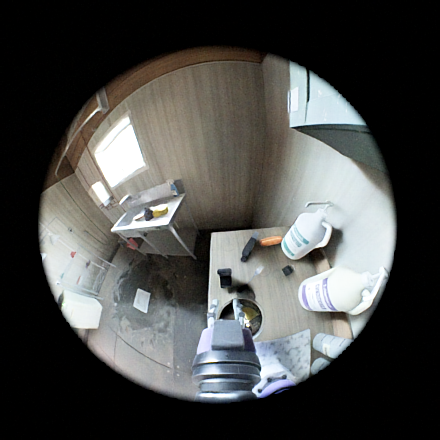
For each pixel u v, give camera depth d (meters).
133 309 0.662
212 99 0.323
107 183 0.739
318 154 0.187
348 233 0.122
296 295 0.222
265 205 0.928
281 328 0.148
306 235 0.235
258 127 0.503
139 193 0.981
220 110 0.408
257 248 0.427
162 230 1.577
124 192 0.938
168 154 0.697
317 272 0.248
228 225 1.555
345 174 0.099
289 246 0.333
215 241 0.493
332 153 0.118
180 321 0.668
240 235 0.501
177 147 0.657
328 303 0.080
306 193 0.343
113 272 1.072
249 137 0.593
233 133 0.577
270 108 0.293
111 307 0.540
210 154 0.742
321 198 0.249
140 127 0.398
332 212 0.197
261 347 0.111
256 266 0.362
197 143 0.650
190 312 0.764
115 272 1.081
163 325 0.595
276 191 0.662
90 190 0.509
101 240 1.090
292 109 0.060
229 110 0.405
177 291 0.967
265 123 0.454
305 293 0.185
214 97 0.307
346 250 0.124
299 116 0.059
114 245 1.464
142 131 0.438
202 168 0.854
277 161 0.533
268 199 0.836
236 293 0.292
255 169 0.845
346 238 0.130
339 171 0.120
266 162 0.704
